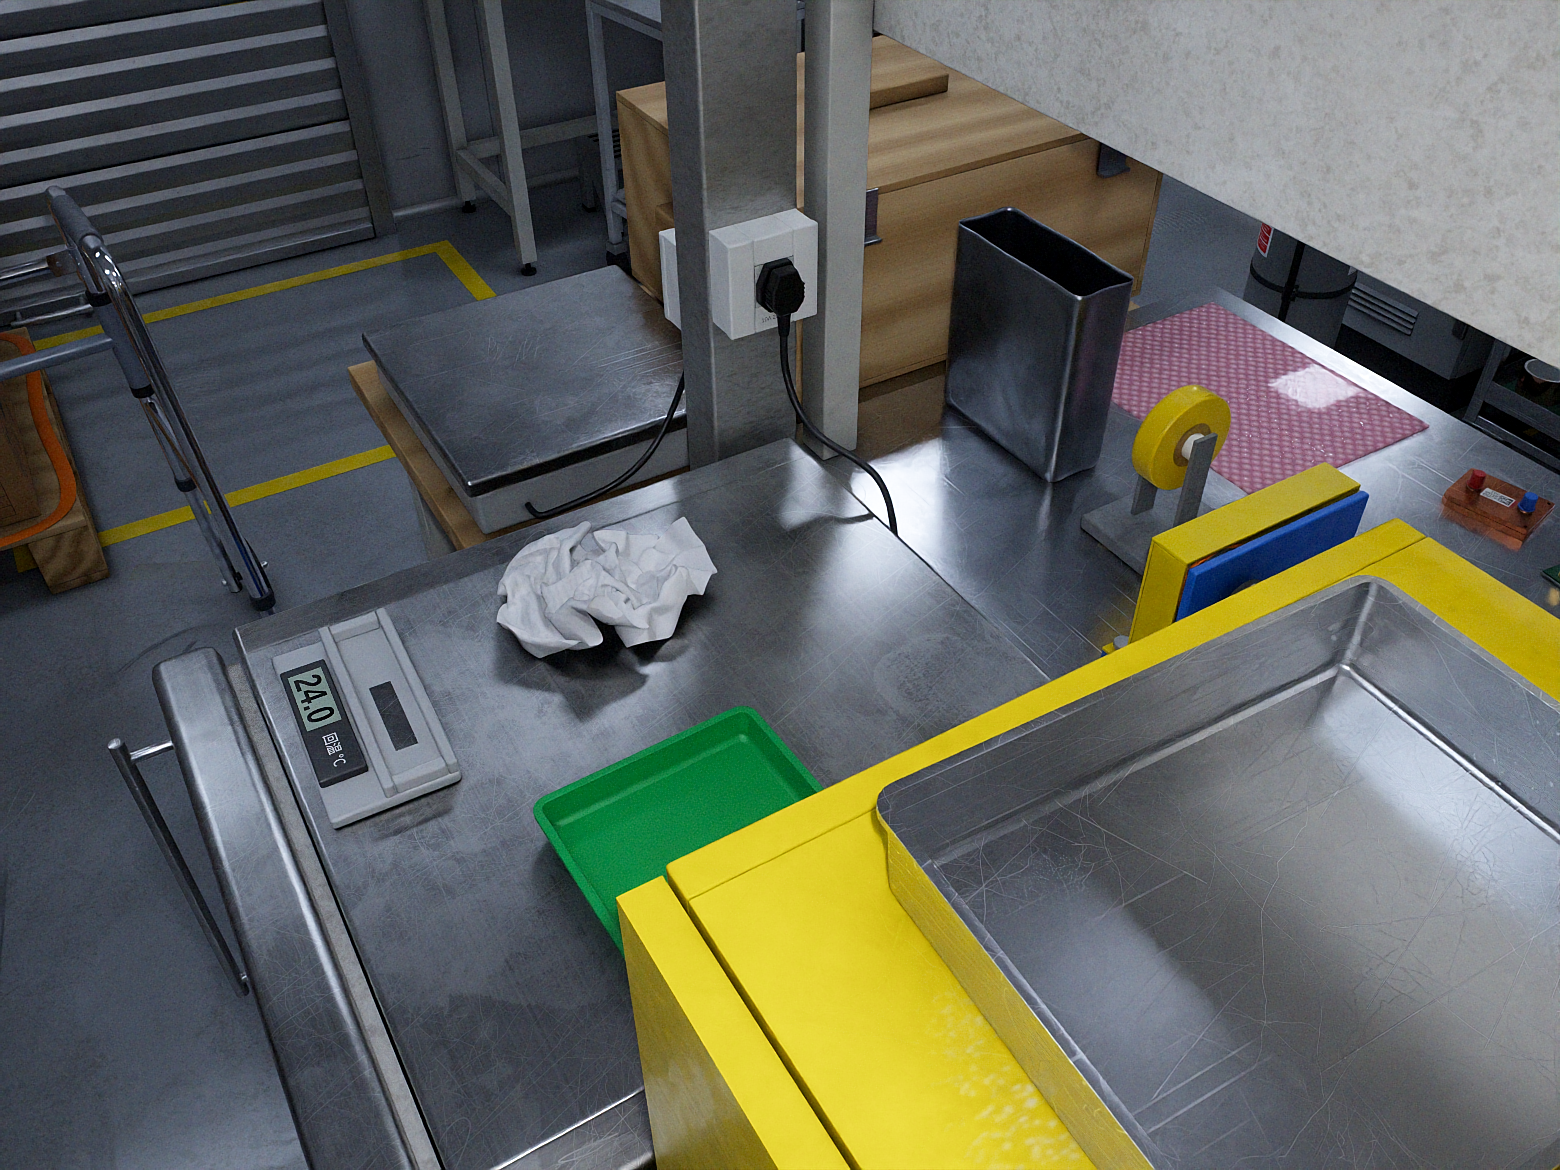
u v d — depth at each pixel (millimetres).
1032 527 1177
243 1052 1648
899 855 465
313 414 2771
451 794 876
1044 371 1170
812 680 958
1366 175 679
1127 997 456
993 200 1385
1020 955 469
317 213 3315
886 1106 427
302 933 798
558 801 845
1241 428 1297
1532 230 612
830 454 1257
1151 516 1163
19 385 2612
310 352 2968
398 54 3267
